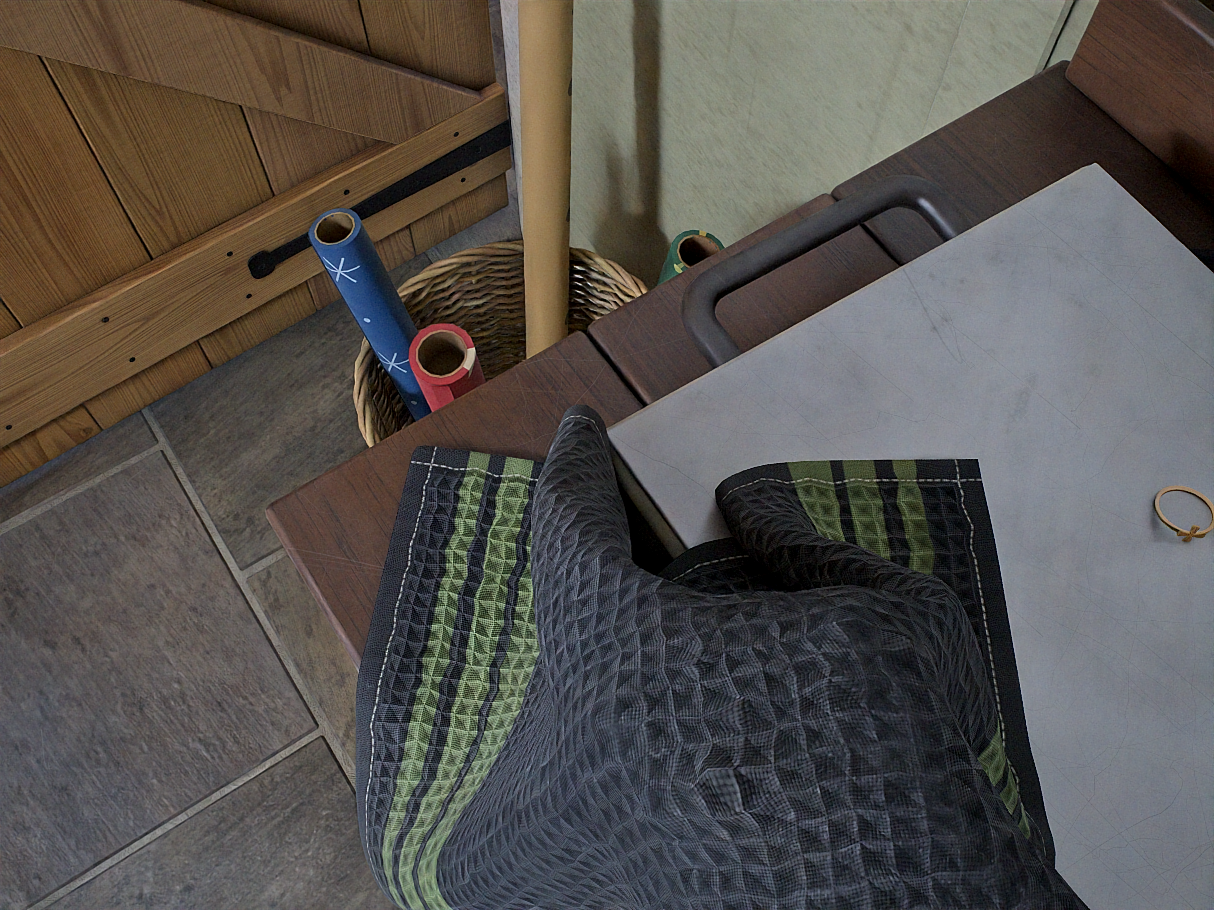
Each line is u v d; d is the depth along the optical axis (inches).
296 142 48.78
